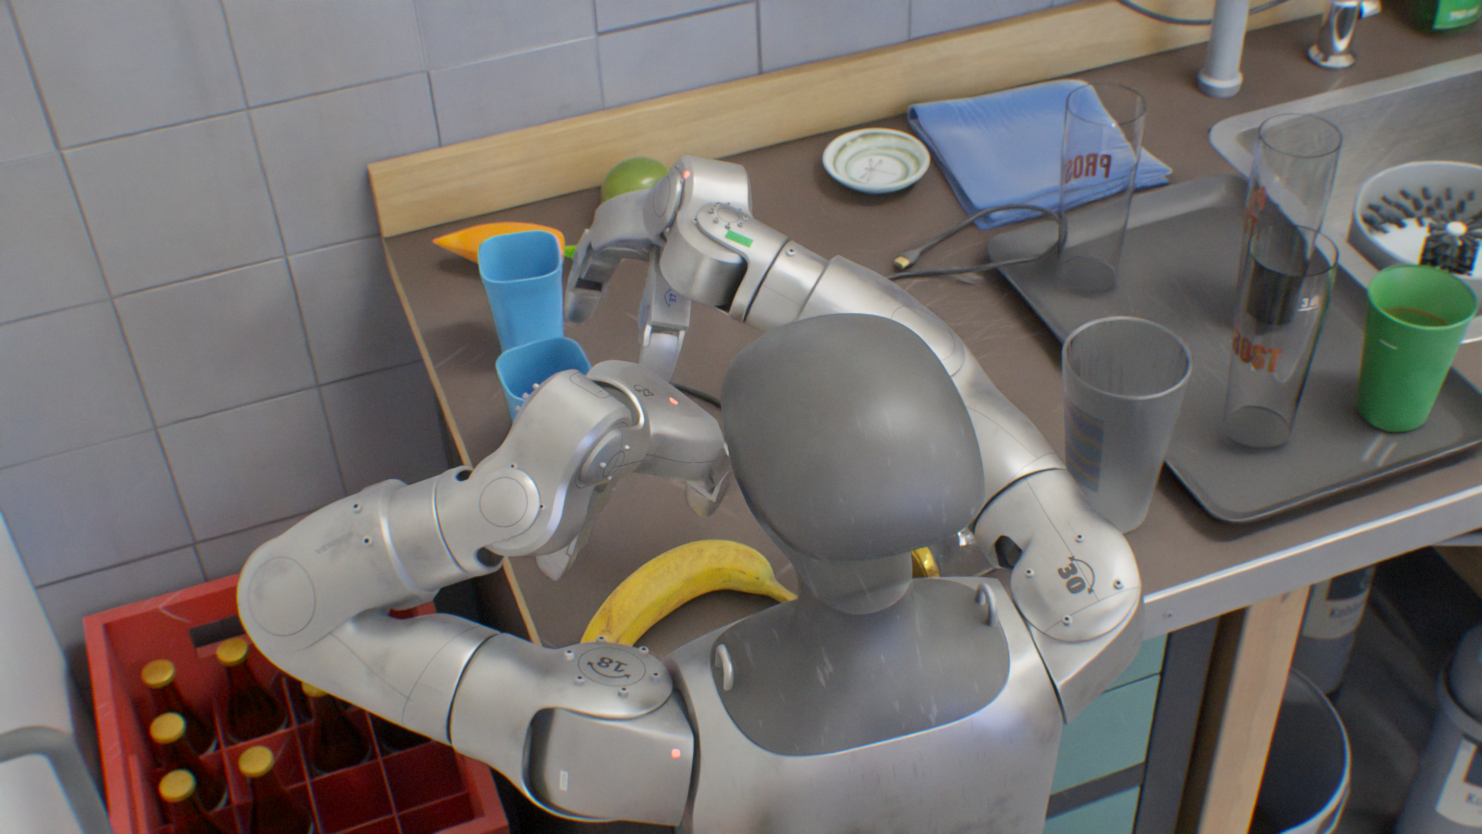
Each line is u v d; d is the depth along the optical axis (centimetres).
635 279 153.0
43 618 171.1
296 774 184.0
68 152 144.7
